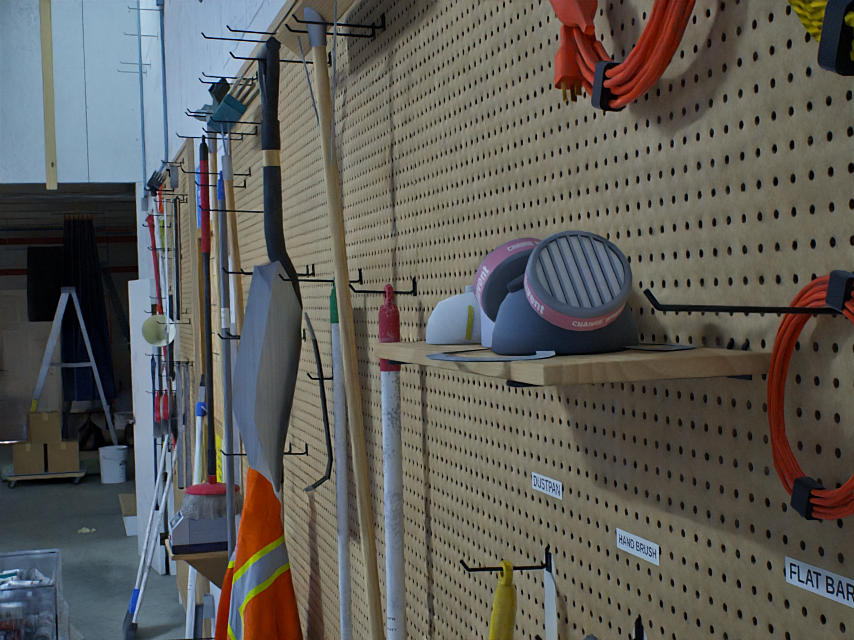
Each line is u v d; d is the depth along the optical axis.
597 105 1.207
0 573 5.274
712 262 1.109
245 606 3.046
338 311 2.246
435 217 1.955
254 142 3.859
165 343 6.413
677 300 1.176
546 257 1.041
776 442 0.961
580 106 1.383
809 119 0.955
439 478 1.987
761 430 1.039
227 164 3.644
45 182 11.137
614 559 1.339
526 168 1.555
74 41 11.184
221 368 4.283
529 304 1.074
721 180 1.088
